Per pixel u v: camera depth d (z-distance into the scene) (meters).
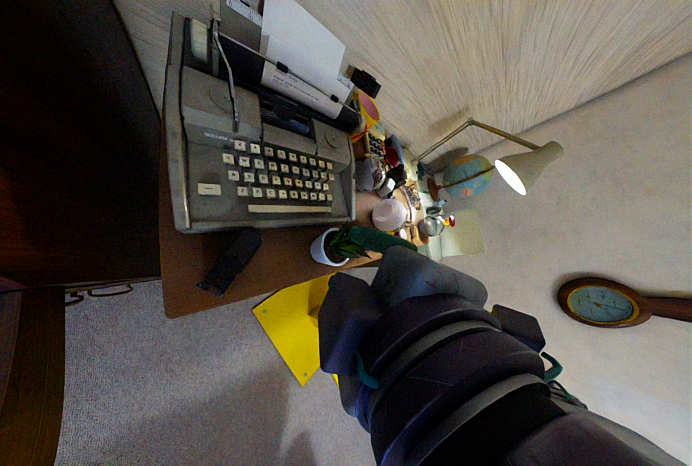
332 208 0.318
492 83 0.457
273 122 0.240
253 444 0.657
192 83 0.150
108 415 0.423
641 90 0.494
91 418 0.403
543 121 0.687
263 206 0.214
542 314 0.742
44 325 0.101
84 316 0.436
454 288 0.057
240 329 0.746
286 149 0.235
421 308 0.050
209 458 0.548
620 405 0.557
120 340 0.480
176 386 0.548
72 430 0.384
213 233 0.203
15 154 0.095
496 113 0.602
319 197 0.277
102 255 0.163
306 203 0.279
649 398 0.518
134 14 0.207
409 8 0.268
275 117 0.239
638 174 0.506
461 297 0.056
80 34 0.144
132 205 0.241
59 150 0.119
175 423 0.516
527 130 0.744
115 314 0.486
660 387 0.504
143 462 0.443
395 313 0.053
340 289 0.068
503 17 0.290
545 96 0.527
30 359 0.093
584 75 0.450
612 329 0.563
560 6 0.281
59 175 0.118
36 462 0.118
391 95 0.467
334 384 1.012
